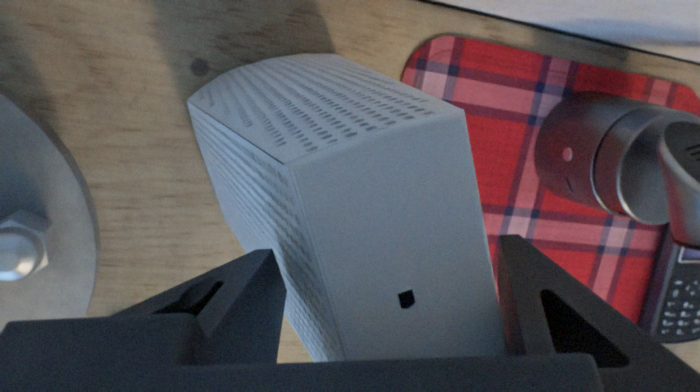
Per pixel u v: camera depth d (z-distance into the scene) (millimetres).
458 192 104
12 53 240
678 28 239
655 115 260
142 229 274
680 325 368
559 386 67
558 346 115
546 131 309
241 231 217
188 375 75
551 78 310
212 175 255
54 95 248
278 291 131
